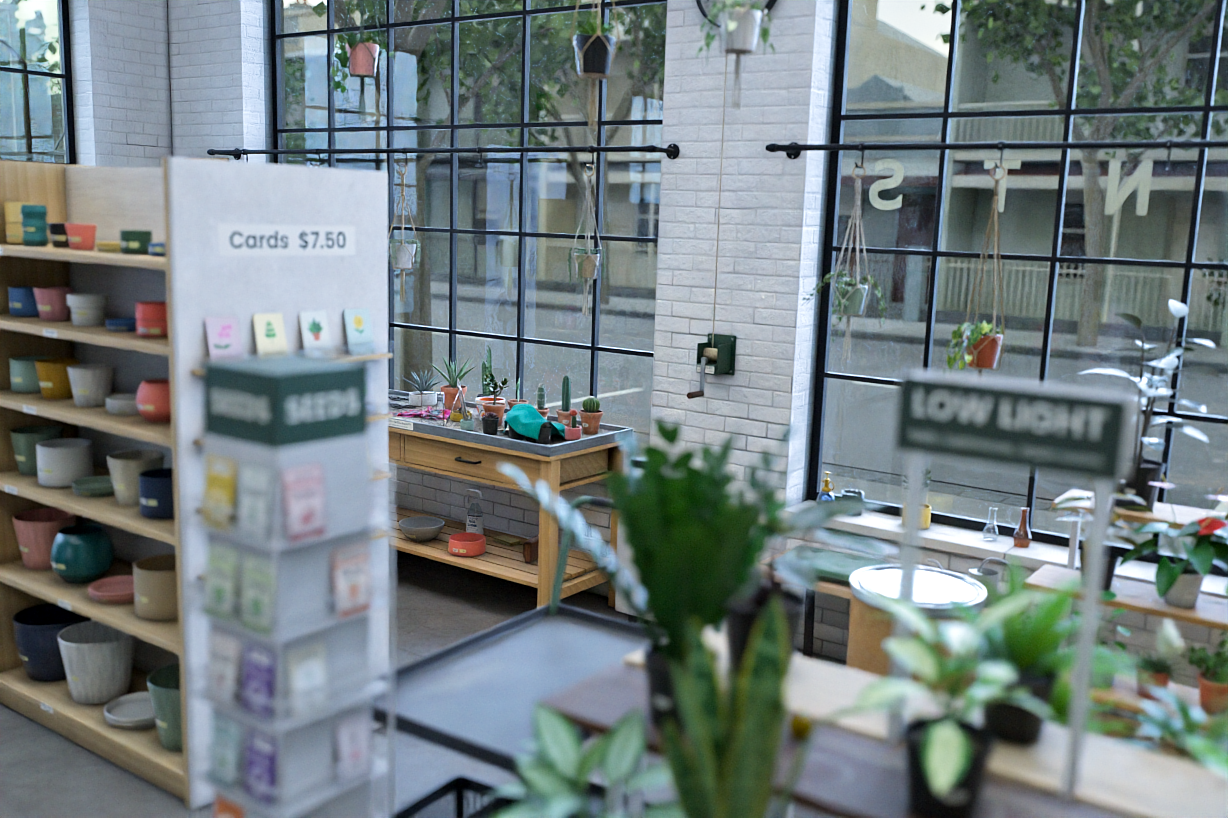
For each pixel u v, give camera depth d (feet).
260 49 21.783
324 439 6.676
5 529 13.359
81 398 12.125
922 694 7.390
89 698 12.718
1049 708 7.402
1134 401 5.763
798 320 15.491
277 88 22.049
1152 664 11.066
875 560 14.758
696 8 15.768
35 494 12.282
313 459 6.612
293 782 6.806
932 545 14.620
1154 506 12.771
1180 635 13.119
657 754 6.570
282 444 6.435
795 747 6.578
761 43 15.256
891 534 14.929
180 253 10.331
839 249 15.698
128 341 10.897
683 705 5.542
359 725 7.166
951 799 5.720
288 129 21.981
